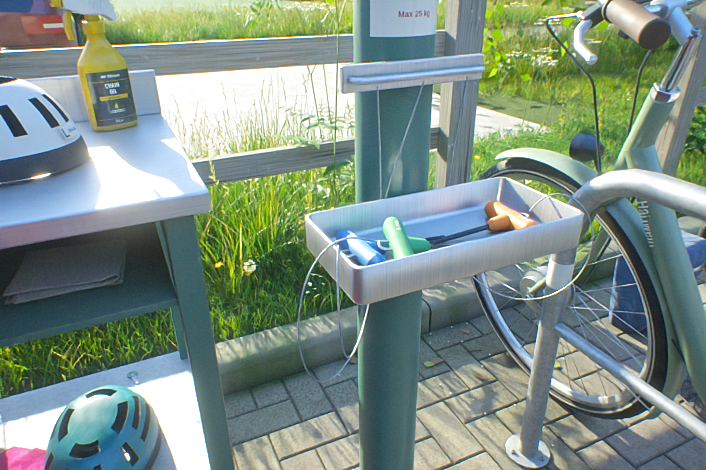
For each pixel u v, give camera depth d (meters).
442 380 1.591
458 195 0.704
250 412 1.496
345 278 0.528
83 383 1.193
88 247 0.874
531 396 1.246
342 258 0.525
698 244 1.699
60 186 0.682
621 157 1.003
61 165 0.723
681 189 0.811
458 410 1.478
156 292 0.765
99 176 0.715
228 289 1.842
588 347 1.069
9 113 0.689
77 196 0.648
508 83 5.481
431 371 1.627
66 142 0.732
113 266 0.806
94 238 0.934
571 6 4.936
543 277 1.336
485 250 0.559
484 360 1.669
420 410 1.482
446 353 1.704
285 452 1.359
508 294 1.914
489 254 0.564
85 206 0.618
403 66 0.595
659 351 1.078
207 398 0.821
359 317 0.798
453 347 1.732
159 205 0.639
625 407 1.227
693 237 1.738
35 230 0.592
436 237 0.640
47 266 0.819
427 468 1.304
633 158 0.975
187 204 0.653
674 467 1.293
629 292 1.683
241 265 1.821
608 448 1.349
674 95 0.885
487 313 1.682
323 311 1.777
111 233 0.952
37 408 1.125
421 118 0.642
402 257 0.518
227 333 1.657
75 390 1.173
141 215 0.635
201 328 0.766
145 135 0.908
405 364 0.803
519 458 1.318
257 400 1.531
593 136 1.081
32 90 0.719
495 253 0.567
